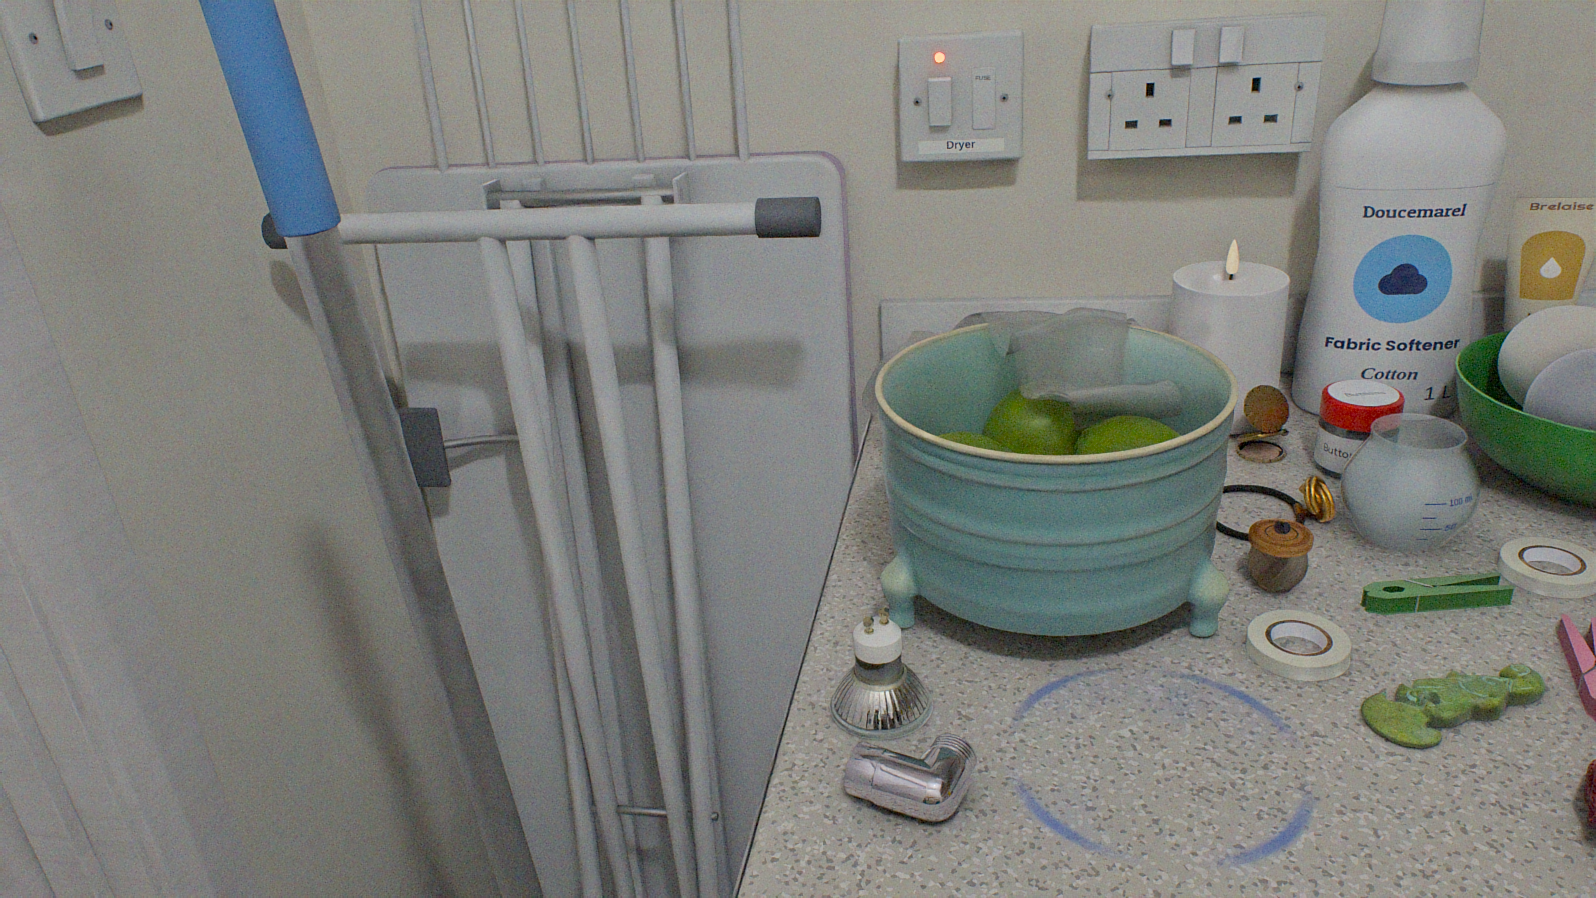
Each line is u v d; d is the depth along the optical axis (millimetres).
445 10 882
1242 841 475
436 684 618
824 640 620
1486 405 675
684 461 919
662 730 969
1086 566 548
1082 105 832
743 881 477
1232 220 848
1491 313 833
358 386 539
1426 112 713
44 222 667
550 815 1147
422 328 965
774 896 467
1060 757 526
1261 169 829
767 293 899
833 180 856
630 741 1093
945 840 487
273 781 877
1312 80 767
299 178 494
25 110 654
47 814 723
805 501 962
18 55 640
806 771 531
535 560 1034
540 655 1073
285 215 499
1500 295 828
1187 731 536
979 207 877
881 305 912
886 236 899
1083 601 558
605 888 1171
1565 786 489
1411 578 630
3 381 625
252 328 846
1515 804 482
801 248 880
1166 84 784
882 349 928
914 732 549
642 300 920
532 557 1033
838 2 830
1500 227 819
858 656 547
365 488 994
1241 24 760
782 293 897
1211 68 775
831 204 863
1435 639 582
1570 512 677
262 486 859
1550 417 649
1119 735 537
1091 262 880
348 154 949
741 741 1070
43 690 691
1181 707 551
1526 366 705
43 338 649
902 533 607
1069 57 819
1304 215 838
